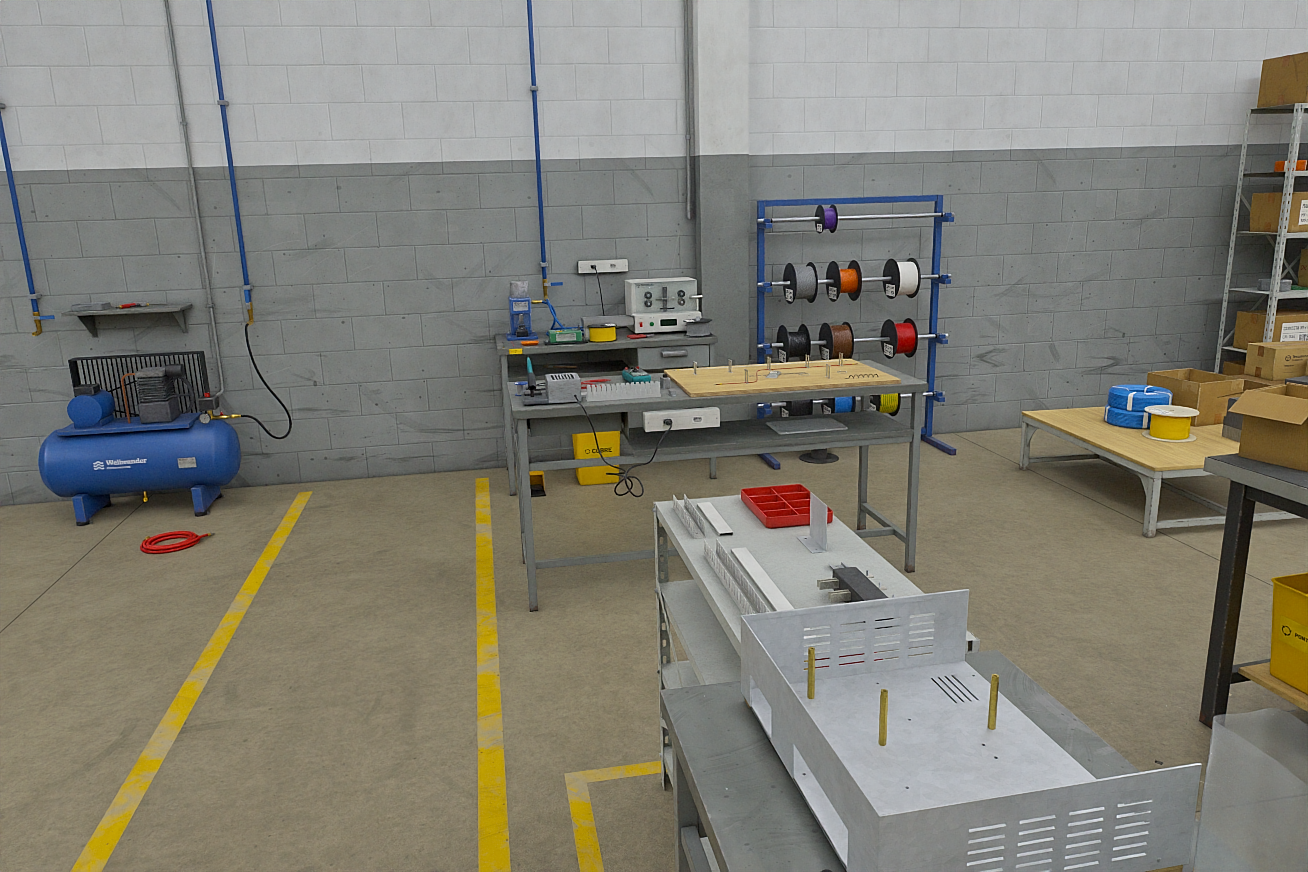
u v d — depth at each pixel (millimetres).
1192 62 6114
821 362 4333
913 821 983
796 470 5674
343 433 5689
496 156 5468
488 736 2940
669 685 2466
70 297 5235
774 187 5810
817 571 1984
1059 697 3069
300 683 3303
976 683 1478
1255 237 6508
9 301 5184
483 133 5425
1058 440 6173
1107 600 3775
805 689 1475
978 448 6039
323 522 4985
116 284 5262
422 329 5627
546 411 3623
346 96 5246
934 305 5989
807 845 1151
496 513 5049
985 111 5939
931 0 5711
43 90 4972
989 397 6429
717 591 1898
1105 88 6048
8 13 4861
